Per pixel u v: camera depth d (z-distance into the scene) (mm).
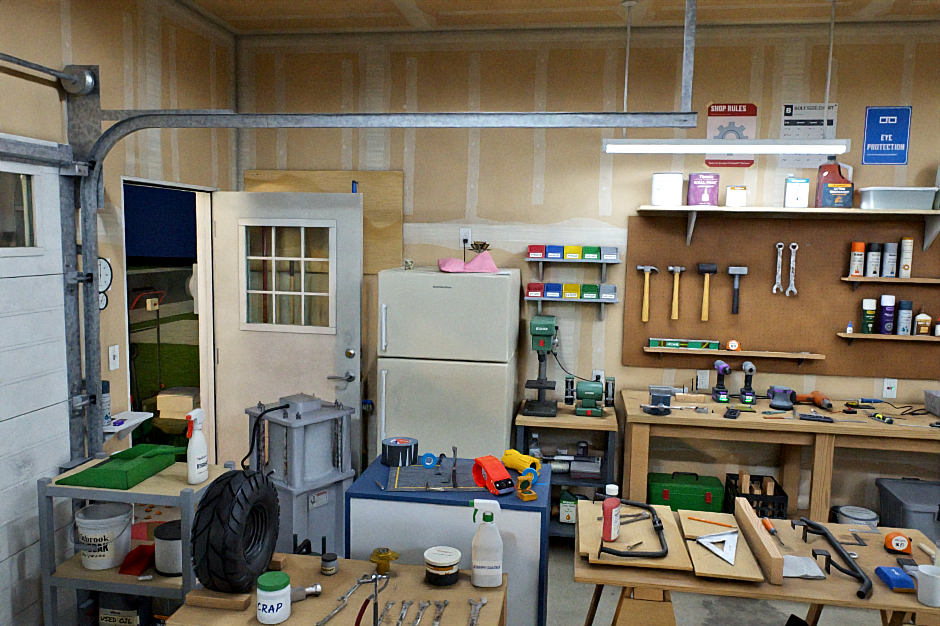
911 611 2103
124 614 2927
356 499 2476
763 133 4062
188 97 3946
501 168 4300
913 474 4138
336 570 2234
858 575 2249
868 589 2163
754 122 4062
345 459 3923
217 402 4463
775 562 2210
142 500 2631
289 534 3695
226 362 4367
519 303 4294
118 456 3005
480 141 4301
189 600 2019
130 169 3462
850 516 3737
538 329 3993
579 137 4214
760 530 2412
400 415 3782
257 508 2149
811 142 3566
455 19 4026
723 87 4068
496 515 2407
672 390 4161
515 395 4248
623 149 3713
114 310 3381
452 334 3694
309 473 3786
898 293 4026
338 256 4165
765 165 4079
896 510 3800
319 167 4465
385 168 4404
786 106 4028
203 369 4454
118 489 2662
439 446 3768
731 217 4136
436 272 3742
